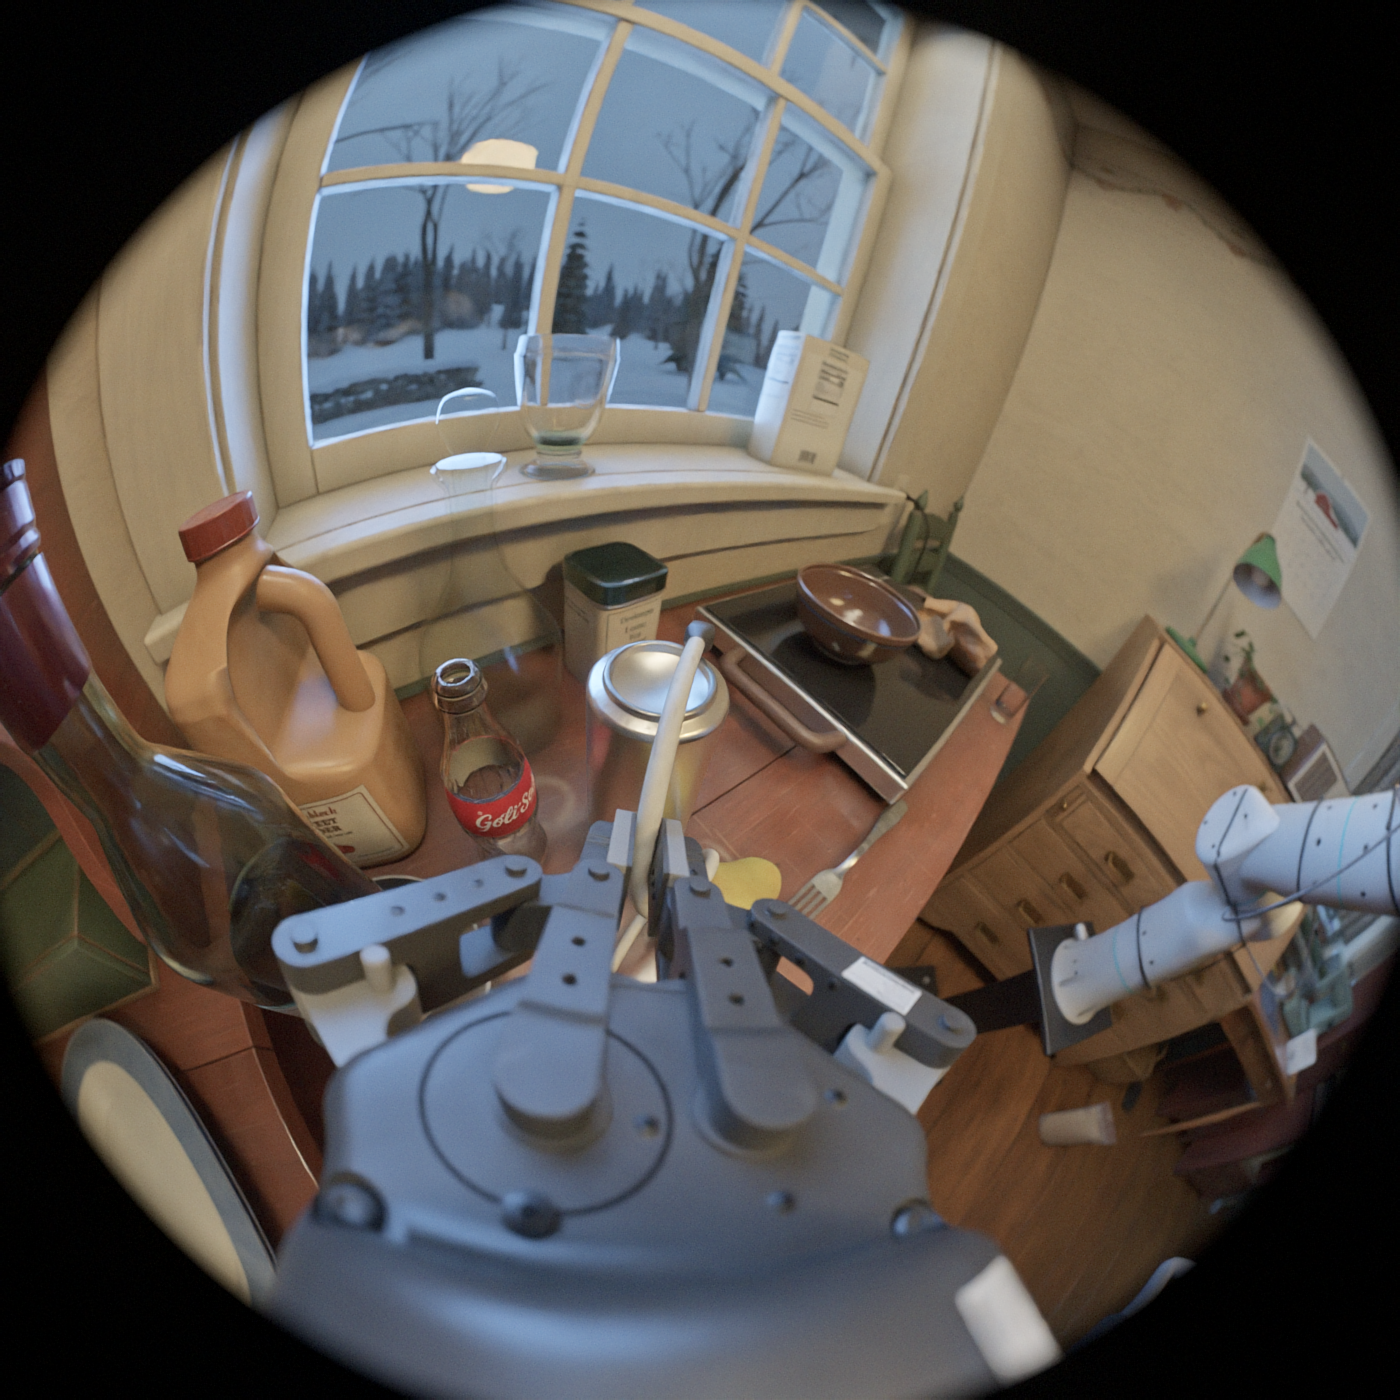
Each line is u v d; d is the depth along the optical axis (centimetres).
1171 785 47.9
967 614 46.2
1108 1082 60.5
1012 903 81.1
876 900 30.2
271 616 15.0
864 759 36.4
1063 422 65.2
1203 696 44.6
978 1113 66.0
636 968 24.0
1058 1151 48.4
